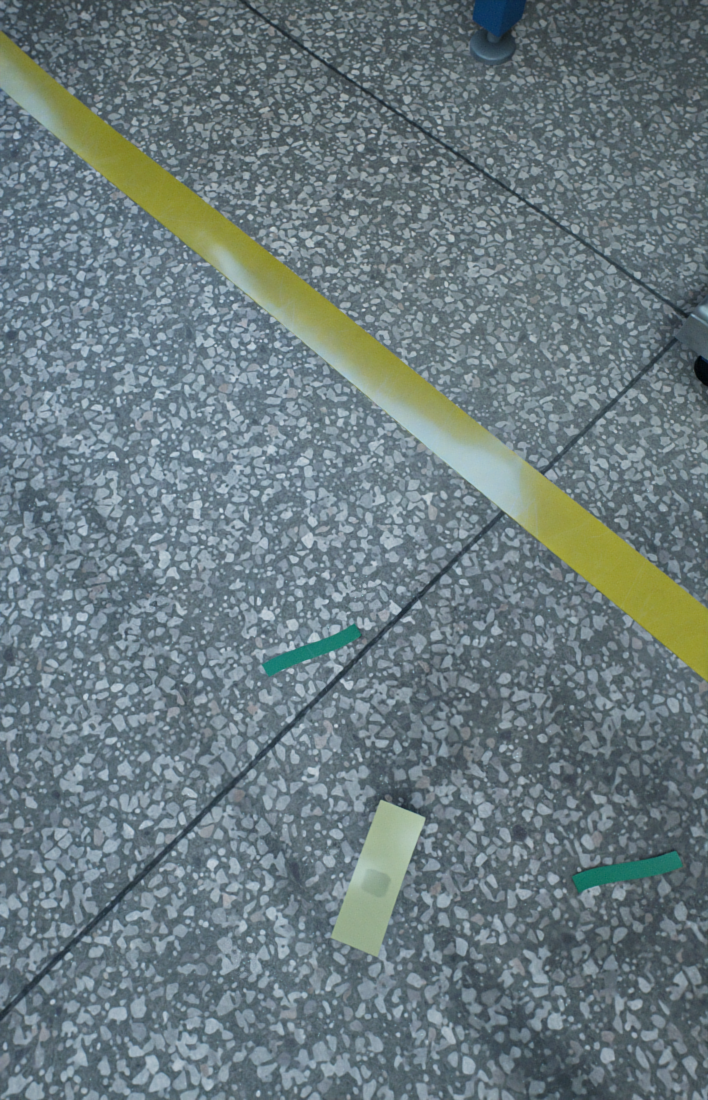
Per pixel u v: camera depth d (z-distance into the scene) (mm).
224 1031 477
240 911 502
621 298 676
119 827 519
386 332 661
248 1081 468
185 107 752
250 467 615
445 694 553
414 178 722
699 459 621
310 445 622
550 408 636
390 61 778
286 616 572
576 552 591
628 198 717
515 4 730
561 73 774
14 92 753
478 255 691
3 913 499
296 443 623
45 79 760
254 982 487
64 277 678
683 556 592
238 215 704
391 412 632
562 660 562
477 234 699
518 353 655
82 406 632
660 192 721
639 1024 481
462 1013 482
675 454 623
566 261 690
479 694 553
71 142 733
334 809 524
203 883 507
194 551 589
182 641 564
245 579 581
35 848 513
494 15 733
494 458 618
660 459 621
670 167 732
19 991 484
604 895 507
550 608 576
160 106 752
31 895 503
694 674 560
